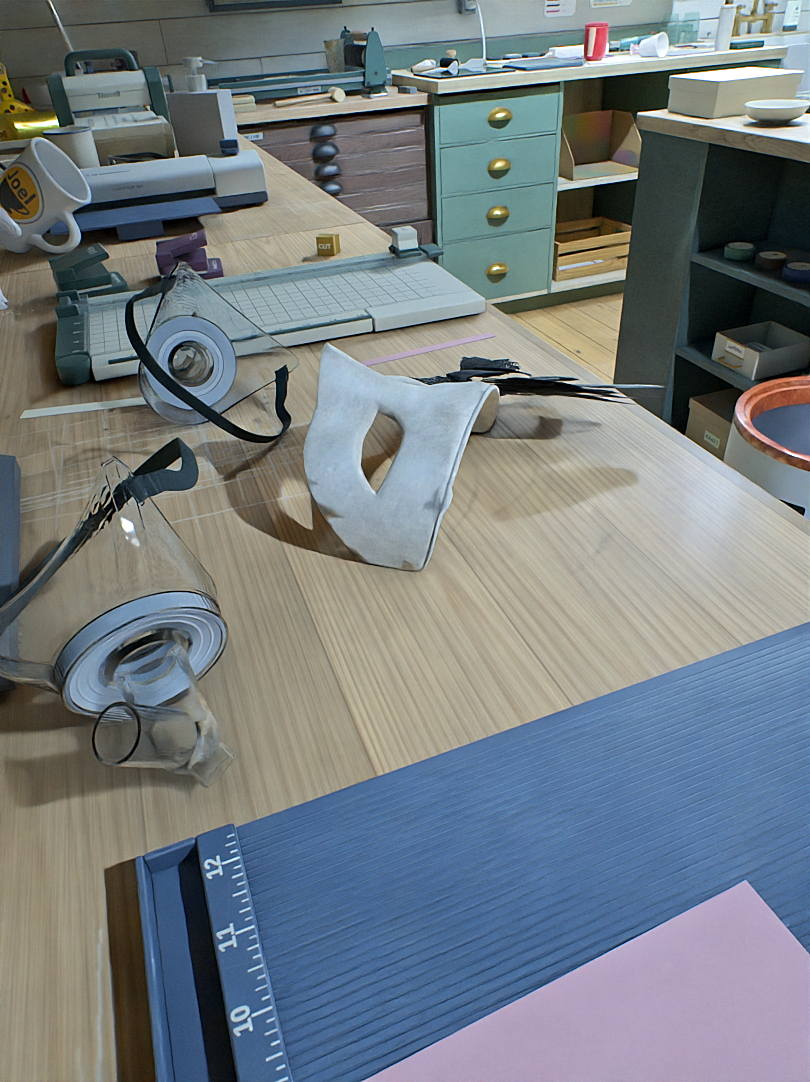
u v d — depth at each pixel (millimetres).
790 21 3445
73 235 950
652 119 1805
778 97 1739
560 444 503
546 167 2893
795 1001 214
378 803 274
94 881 268
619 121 3164
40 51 2615
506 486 464
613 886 245
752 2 3408
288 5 2746
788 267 1622
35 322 761
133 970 242
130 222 997
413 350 647
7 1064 222
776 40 3403
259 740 315
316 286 755
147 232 1014
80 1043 226
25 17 2552
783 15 3493
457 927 237
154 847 277
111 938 251
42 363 670
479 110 2690
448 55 3005
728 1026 210
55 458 525
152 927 241
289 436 533
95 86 1485
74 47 2642
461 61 3093
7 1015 233
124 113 1540
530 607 373
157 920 250
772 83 1710
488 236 2965
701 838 257
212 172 1096
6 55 2589
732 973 221
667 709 302
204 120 1431
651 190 1901
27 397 612
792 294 1577
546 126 2806
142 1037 226
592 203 3658
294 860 258
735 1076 200
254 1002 218
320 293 737
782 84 1720
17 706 338
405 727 316
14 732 325
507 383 484
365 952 233
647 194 1919
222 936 234
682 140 1756
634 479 463
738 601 368
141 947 248
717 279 1899
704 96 1717
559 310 3254
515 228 2985
